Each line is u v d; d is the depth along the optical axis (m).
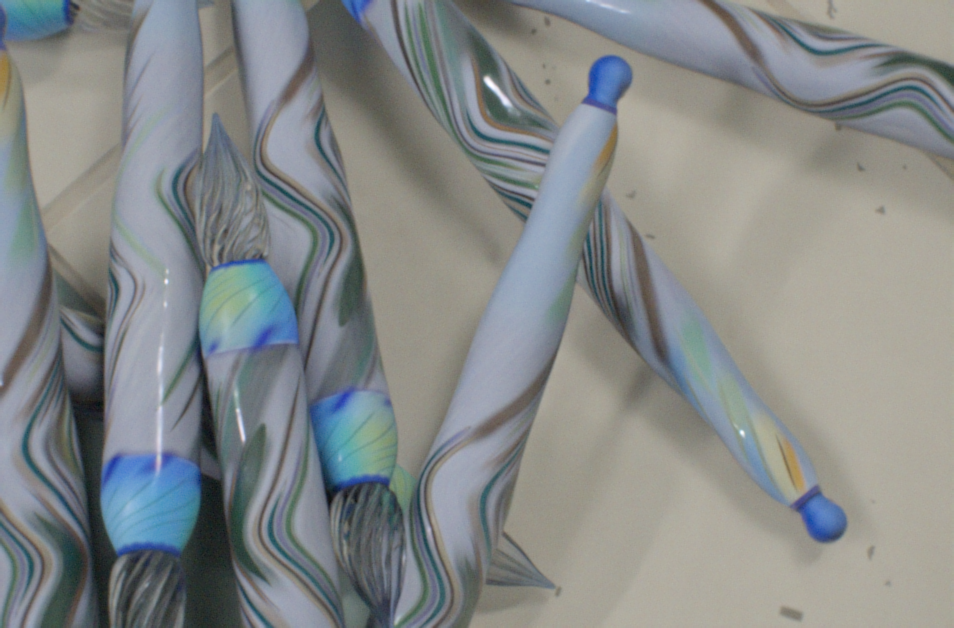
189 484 0.355
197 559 0.390
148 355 0.360
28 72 0.413
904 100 0.394
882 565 0.388
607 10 0.403
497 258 0.403
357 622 0.387
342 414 0.365
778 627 0.385
